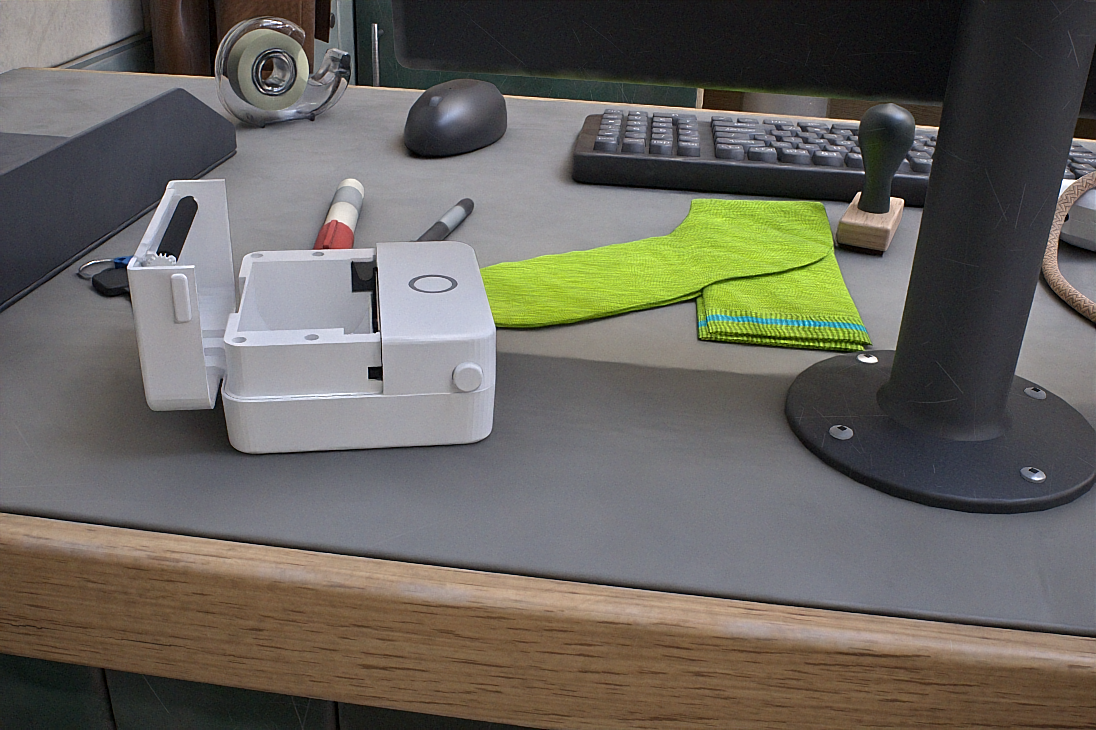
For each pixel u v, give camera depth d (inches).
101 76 36.04
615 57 17.35
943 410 15.62
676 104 73.92
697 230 23.37
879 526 14.21
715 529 14.03
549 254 22.61
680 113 34.03
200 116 25.97
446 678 13.26
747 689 12.70
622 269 21.54
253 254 17.49
